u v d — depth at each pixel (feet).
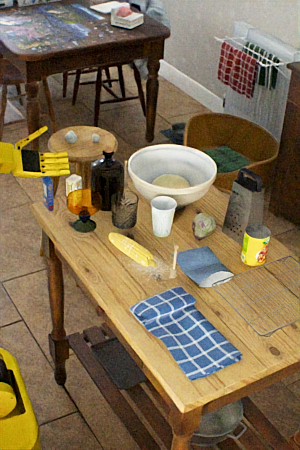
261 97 13.504
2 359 7.022
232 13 14.074
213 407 5.679
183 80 16.426
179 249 6.732
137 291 6.187
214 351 5.559
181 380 5.324
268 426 7.382
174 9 16.003
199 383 5.304
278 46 12.602
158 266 6.498
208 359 5.476
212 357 5.497
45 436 8.073
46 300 10.114
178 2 15.766
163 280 6.330
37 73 11.976
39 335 9.503
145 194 7.033
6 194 12.434
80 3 14.099
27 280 10.470
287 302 6.139
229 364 5.459
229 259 6.632
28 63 11.777
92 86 16.557
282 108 13.018
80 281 6.890
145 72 14.480
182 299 5.934
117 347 8.310
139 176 7.427
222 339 5.685
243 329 5.829
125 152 13.895
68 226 6.972
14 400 6.684
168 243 6.805
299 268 6.445
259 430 7.334
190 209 7.323
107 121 15.017
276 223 12.029
